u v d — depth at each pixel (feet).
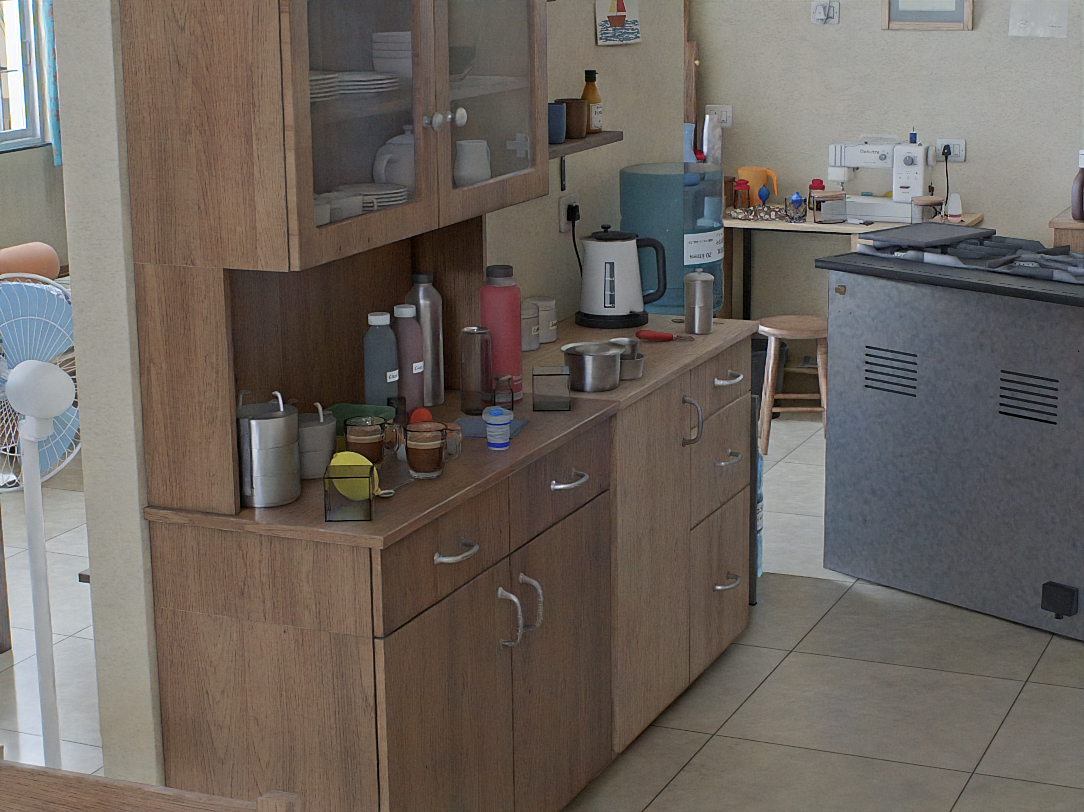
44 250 26.409
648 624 14.924
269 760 11.590
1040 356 17.159
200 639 11.603
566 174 16.649
